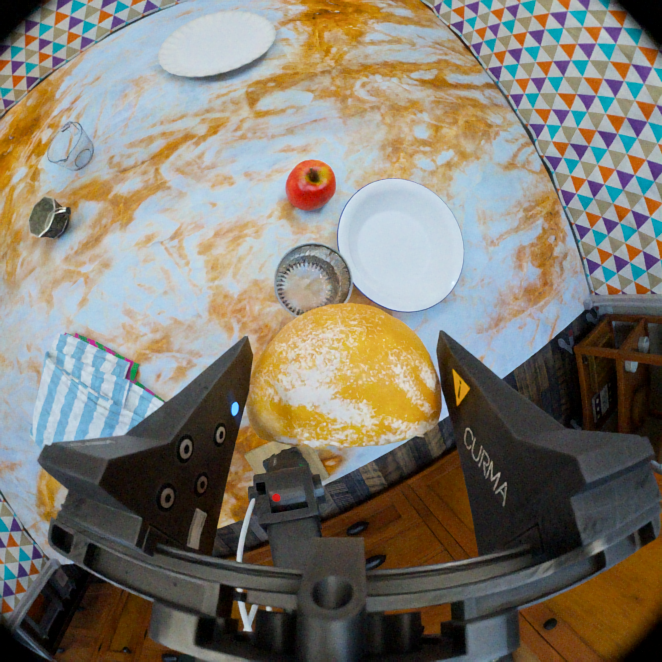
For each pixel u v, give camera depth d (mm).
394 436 99
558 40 240
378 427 97
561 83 309
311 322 111
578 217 469
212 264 386
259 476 303
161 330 379
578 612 306
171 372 385
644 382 1087
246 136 379
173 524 64
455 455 1220
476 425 83
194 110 360
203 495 81
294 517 261
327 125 398
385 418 97
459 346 100
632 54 125
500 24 314
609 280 452
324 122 397
